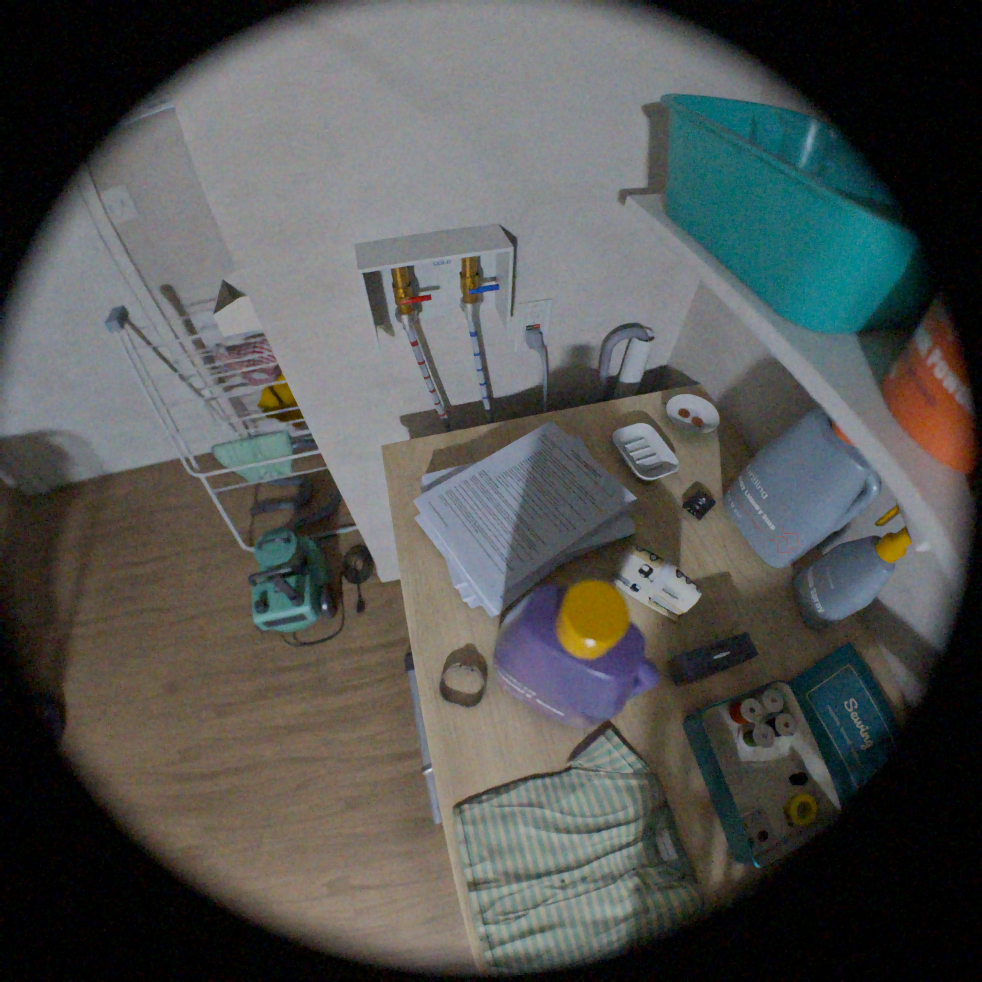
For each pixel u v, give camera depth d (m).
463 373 0.912
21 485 1.841
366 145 0.543
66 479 1.905
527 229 0.695
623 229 0.731
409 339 0.755
